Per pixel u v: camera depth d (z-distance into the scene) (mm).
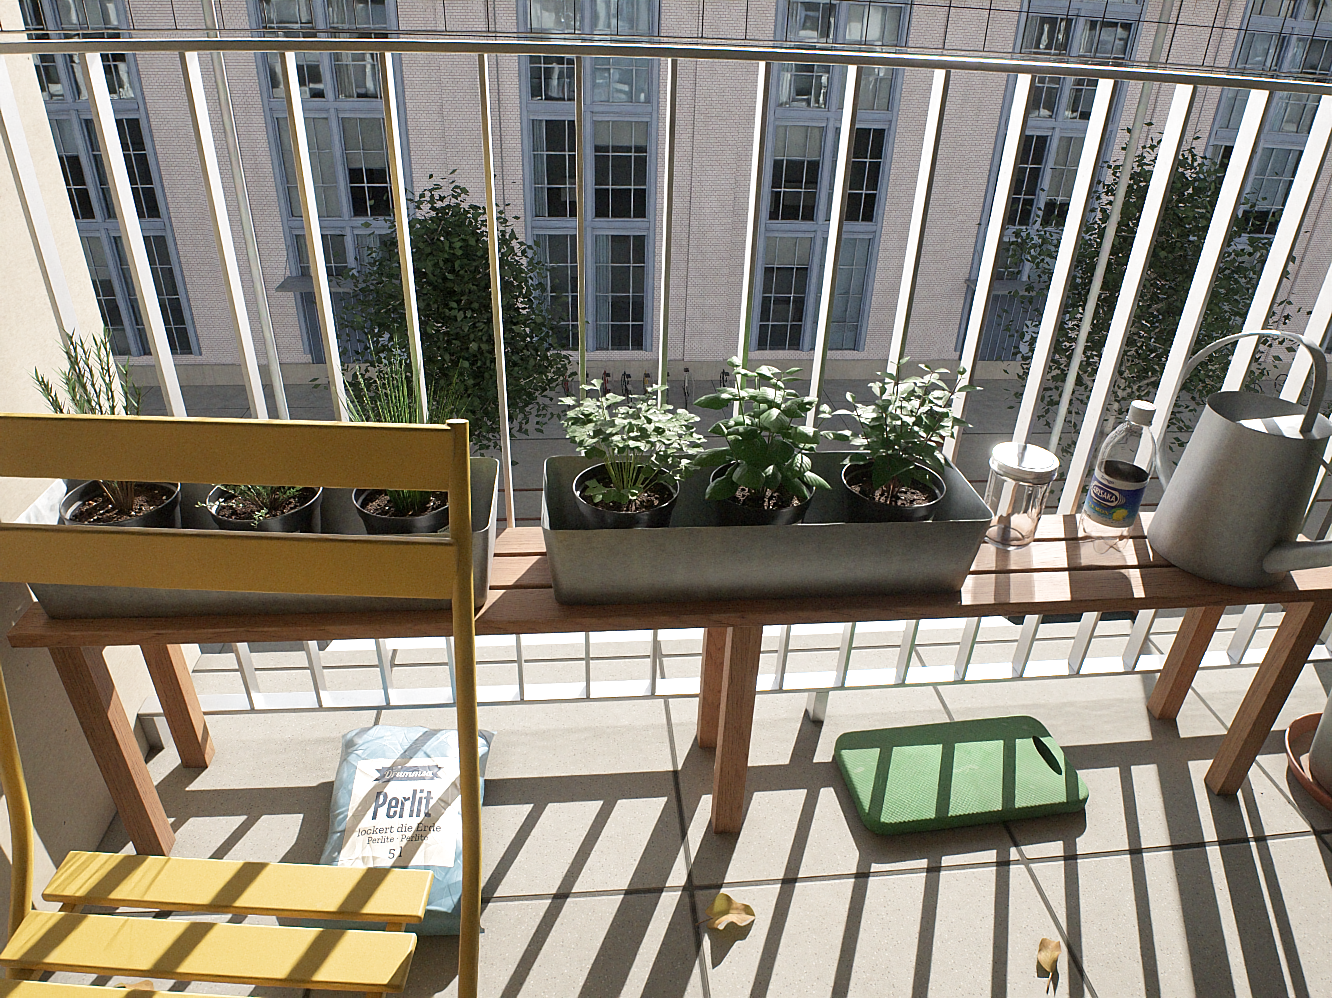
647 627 1071
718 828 1282
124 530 610
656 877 1219
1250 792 1378
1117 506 1178
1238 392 1198
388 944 644
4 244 1038
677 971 1097
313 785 1337
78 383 986
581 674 1586
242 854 1221
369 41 917
